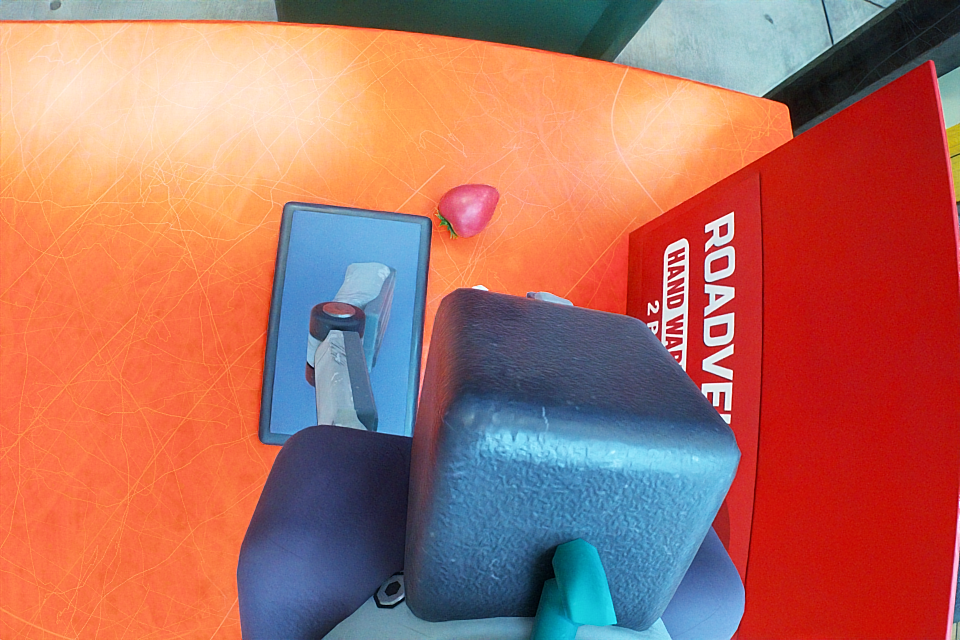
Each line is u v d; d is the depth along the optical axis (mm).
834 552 135
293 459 59
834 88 446
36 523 211
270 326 239
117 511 222
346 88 269
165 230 242
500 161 282
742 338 191
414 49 279
